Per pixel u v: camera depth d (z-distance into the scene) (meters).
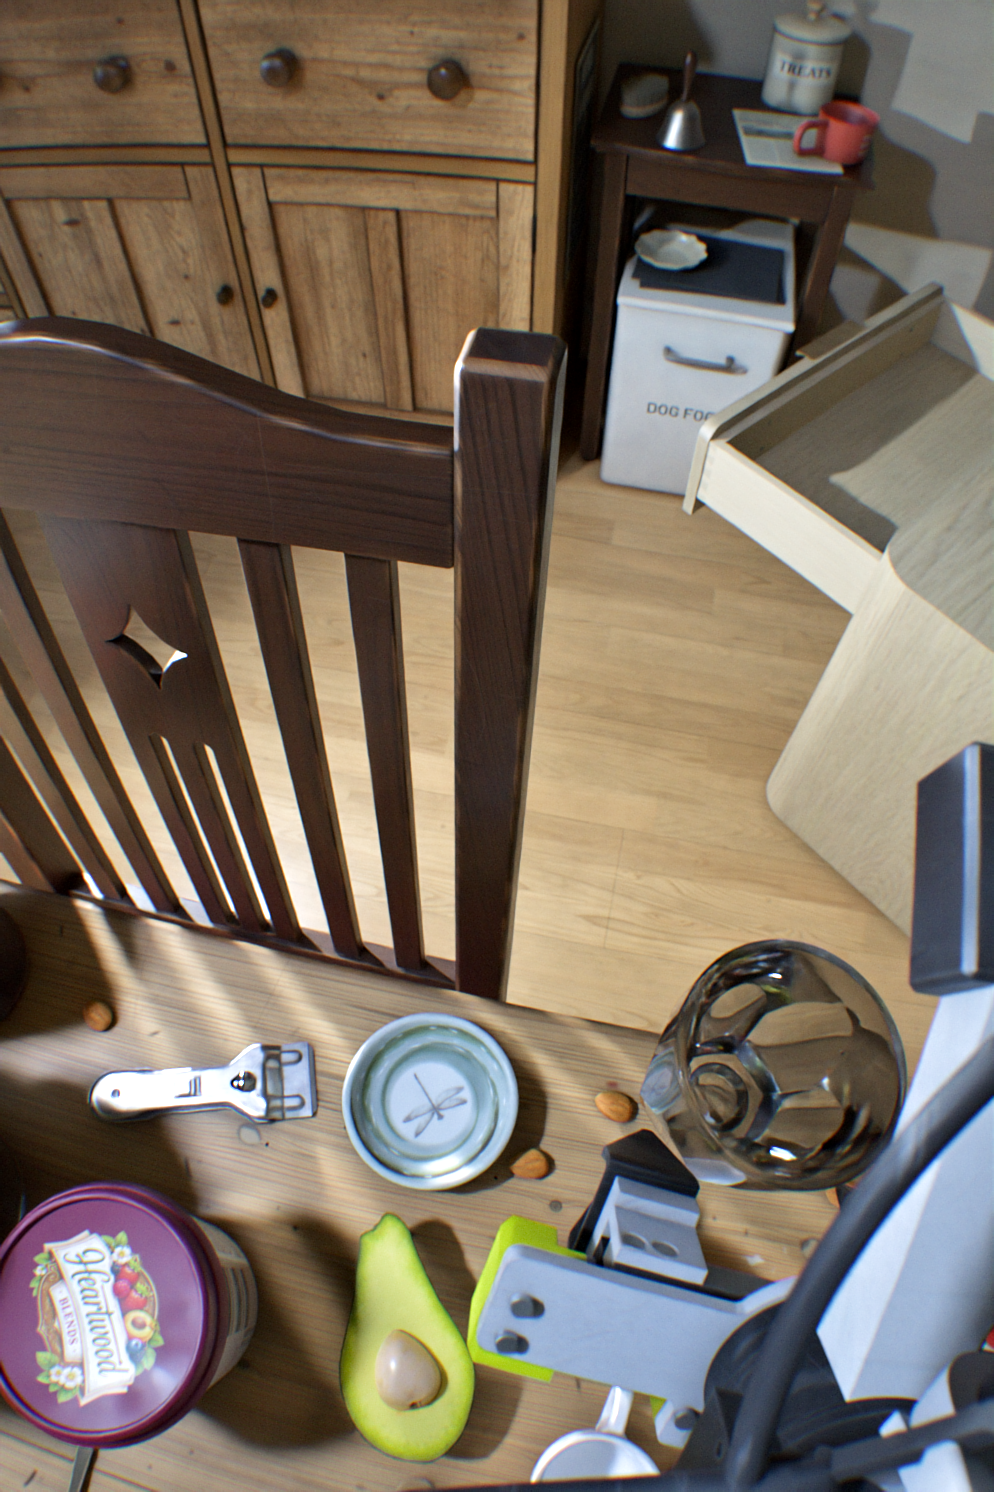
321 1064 0.508
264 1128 0.488
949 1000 0.151
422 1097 0.490
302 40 1.136
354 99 1.202
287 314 1.564
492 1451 0.403
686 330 1.470
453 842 1.411
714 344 1.480
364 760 1.487
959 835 0.147
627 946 1.322
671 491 1.787
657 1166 0.229
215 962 0.539
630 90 1.287
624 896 1.363
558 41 1.078
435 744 1.502
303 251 1.457
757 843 1.406
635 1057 0.509
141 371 0.329
